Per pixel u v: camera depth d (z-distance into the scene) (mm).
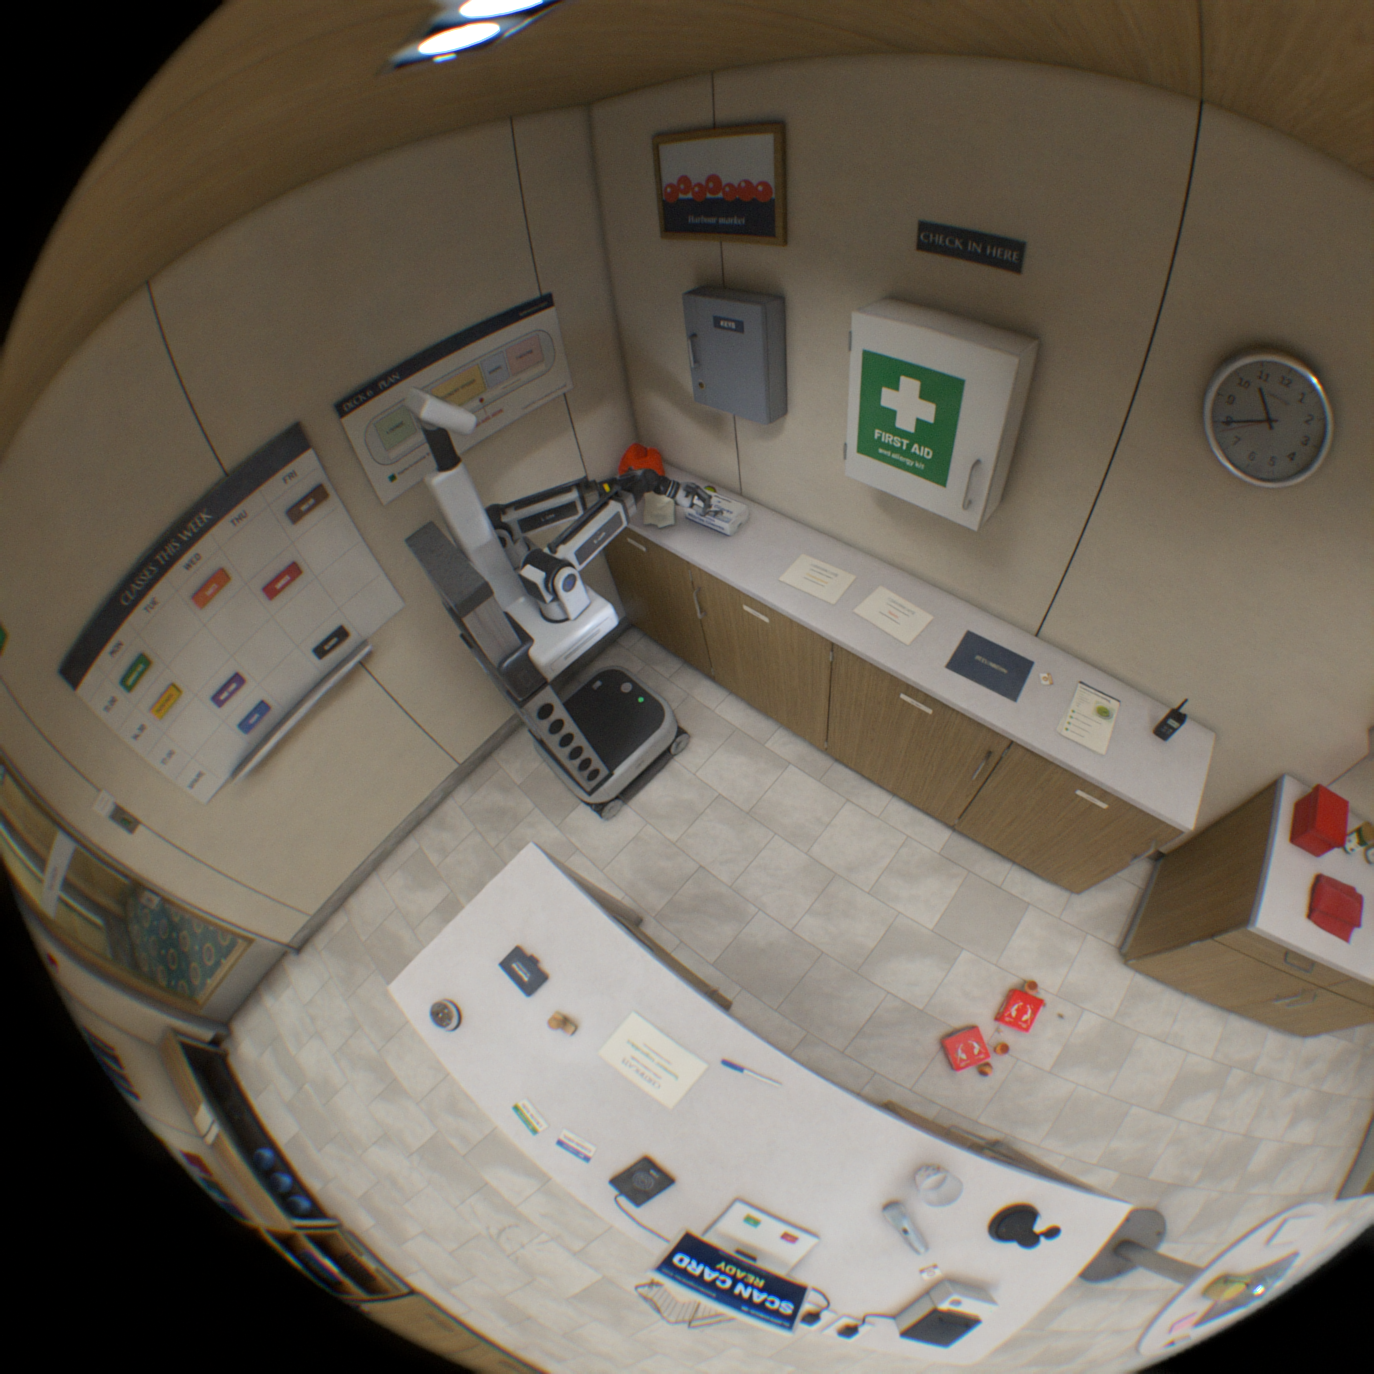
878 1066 1467
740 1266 445
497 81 572
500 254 1321
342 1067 1114
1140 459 1084
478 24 278
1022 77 650
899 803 2209
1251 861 1165
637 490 1581
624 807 2181
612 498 1525
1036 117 705
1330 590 894
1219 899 1217
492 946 993
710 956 1768
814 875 2002
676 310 1655
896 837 2106
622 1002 943
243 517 968
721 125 1072
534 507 1533
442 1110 1136
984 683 1523
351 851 1688
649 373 1957
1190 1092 1164
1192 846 1638
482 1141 1083
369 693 1610
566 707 2215
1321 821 993
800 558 1867
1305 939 871
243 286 679
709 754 2368
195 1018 742
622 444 2225
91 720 526
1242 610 1106
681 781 2276
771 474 1926
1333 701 1012
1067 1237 470
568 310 1662
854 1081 1428
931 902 1911
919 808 2190
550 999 926
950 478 1275
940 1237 535
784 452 1814
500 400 1620
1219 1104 1074
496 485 1785
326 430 1127
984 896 1912
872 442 1348
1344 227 453
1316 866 1010
